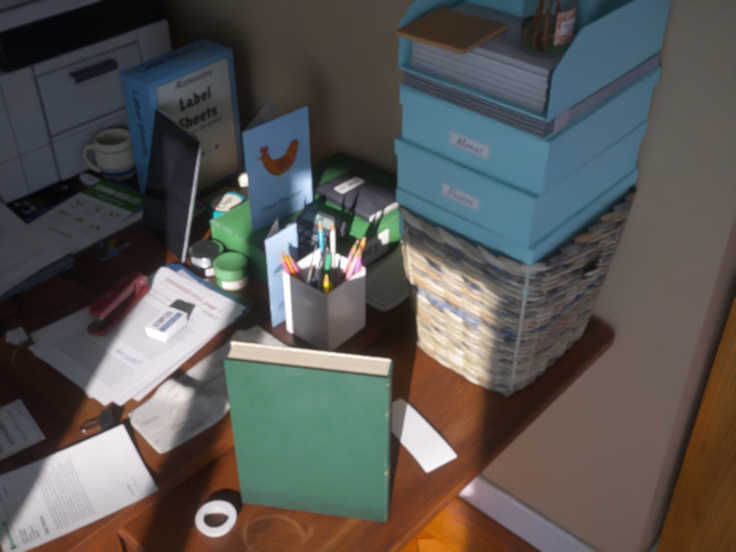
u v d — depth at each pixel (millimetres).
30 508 1262
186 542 1262
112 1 1869
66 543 1217
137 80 1706
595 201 1361
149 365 1483
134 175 1990
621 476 1823
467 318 1413
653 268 1535
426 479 1351
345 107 1883
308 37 1862
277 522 1289
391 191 1767
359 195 1755
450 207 1335
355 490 1255
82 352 1509
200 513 1285
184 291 1641
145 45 1971
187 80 1764
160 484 1296
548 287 1329
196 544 1259
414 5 1235
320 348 1523
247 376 1156
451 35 1184
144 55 1981
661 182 1448
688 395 1656
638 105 1342
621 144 1348
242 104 2126
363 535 1271
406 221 1409
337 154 1913
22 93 1798
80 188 1946
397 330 1625
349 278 1478
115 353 1507
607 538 1940
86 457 1332
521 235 1261
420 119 1299
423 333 1531
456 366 1515
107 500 1269
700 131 1362
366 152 1902
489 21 1222
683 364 1585
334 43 1818
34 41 1775
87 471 1315
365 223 1701
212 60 1796
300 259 1587
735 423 1643
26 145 1851
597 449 1834
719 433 1679
